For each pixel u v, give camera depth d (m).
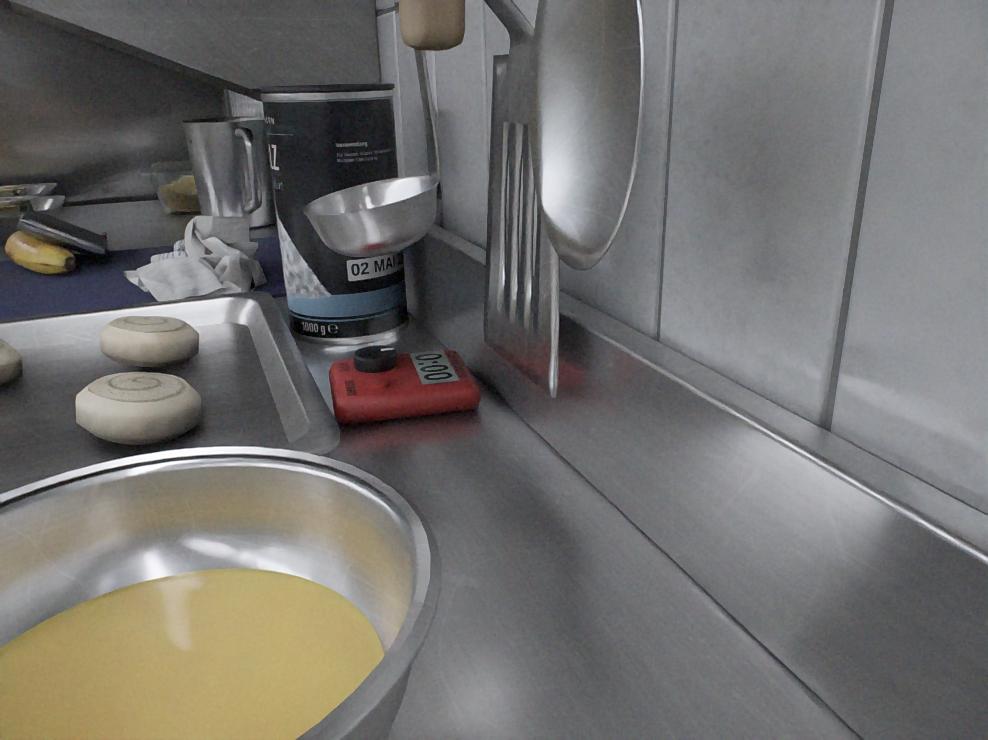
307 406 0.422
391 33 0.673
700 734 0.234
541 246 0.354
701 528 0.290
